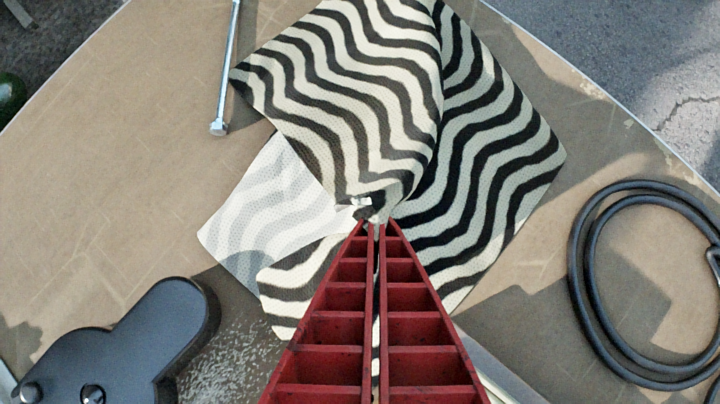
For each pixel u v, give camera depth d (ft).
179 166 0.867
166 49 0.943
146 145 0.881
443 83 0.812
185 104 0.904
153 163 0.870
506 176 0.829
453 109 0.845
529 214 0.832
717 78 3.672
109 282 0.807
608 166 0.856
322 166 0.783
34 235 0.833
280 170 0.788
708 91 3.631
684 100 3.617
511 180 0.831
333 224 0.749
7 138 0.896
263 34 0.945
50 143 0.889
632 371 0.748
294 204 0.788
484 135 0.829
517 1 3.871
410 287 0.442
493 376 0.701
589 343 0.765
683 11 3.885
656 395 0.733
